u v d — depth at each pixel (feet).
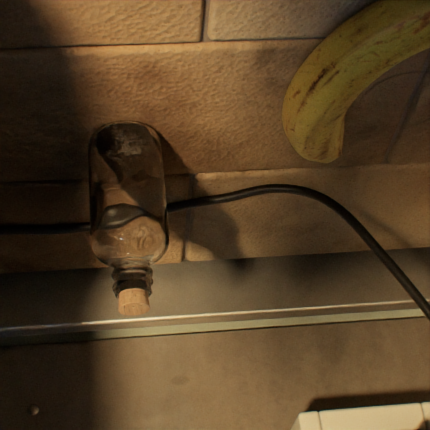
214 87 1.448
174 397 1.986
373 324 2.115
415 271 2.112
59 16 1.264
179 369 2.021
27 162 1.584
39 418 1.939
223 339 2.066
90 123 1.500
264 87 1.463
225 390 2.003
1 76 1.367
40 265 1.944
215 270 2.073
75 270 2.046
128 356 2.027
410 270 2.112
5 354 2.008
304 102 1.363
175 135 1.558
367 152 1.675
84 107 1.459
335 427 1.824
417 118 1.589
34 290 2.012
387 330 2.109
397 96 1.525
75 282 2.030
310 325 2.101
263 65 1.411
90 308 2.000
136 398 1.978
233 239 1.935
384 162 1.737
